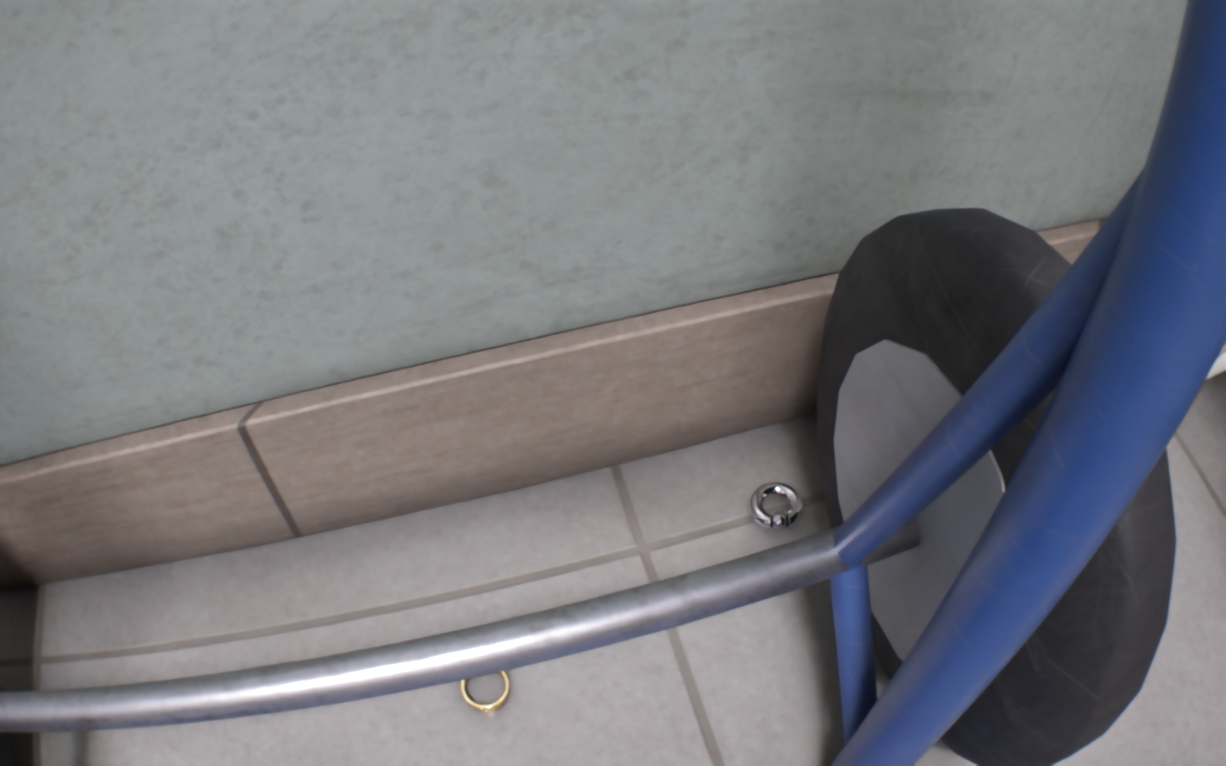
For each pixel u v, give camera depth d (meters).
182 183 0.261
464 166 0.292
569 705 0.332
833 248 0.369
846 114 0.319
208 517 0.364
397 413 0.351
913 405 0.253
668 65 0.285
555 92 0.281
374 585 0.374
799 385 0.412
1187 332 0.096
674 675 0.340
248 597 0.368
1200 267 0.089
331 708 0.330
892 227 0.263
